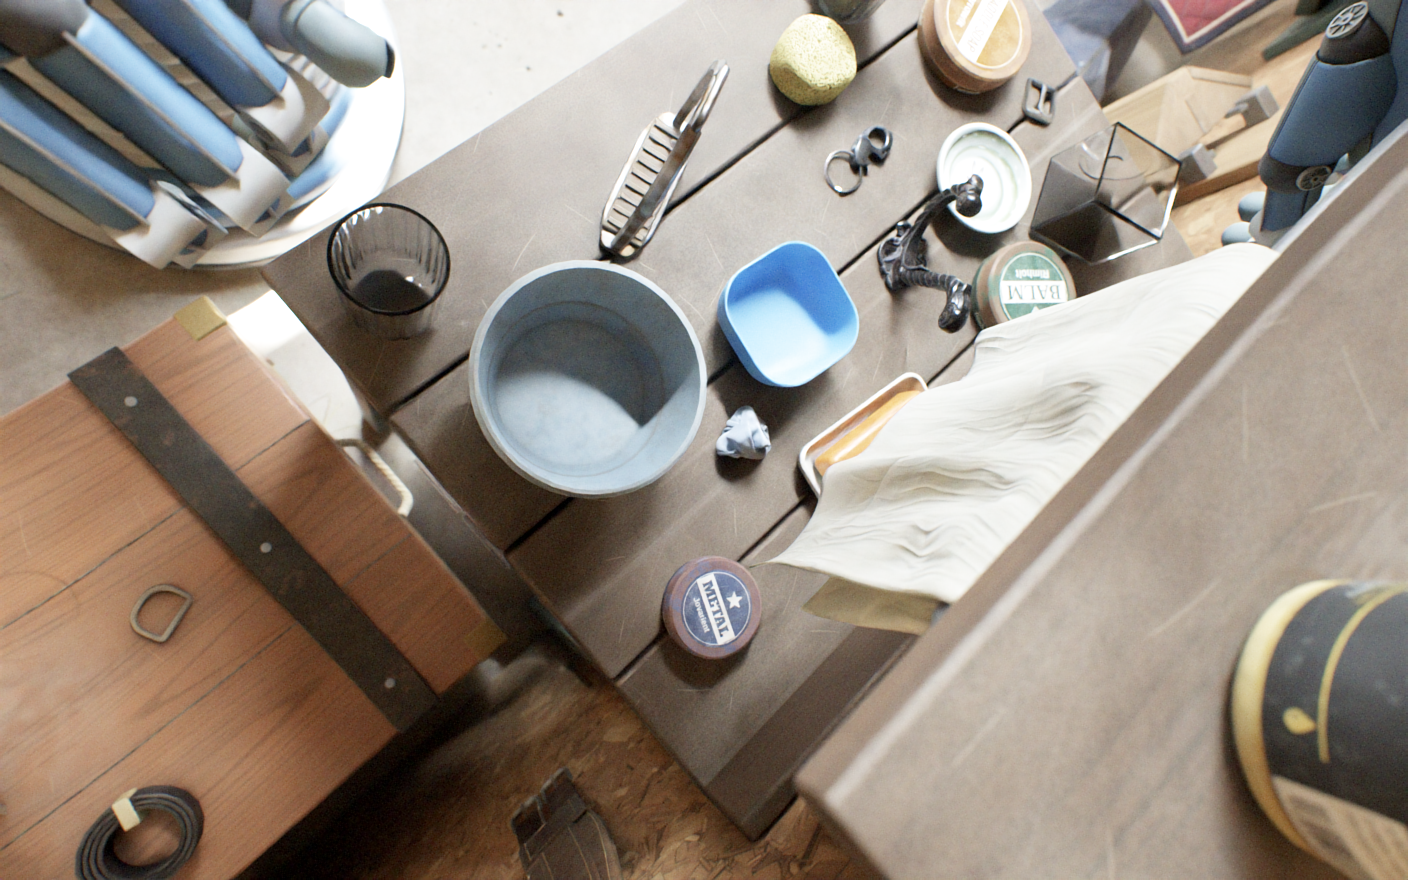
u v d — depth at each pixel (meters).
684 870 0.580
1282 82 1.308
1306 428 0.268
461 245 0.585
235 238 1.204
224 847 0.822
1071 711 0.229
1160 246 0.810
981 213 0.728
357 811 1.245
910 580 0.326
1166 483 0.246
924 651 0.229
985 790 0.217
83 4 0.294
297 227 1.236
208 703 0.825
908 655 0.233
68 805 0.785
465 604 0.912
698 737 0.617
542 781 0.877
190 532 0.830
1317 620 0.233
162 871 0.783
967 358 0.725
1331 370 0.273
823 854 0.501
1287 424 0.265
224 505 0.837
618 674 0.613
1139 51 2.002
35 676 0.783
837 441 0.671
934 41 0.710
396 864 0.955
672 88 0.649
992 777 0.218
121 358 0.817
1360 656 0.217
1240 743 0.239
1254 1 1.407
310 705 0.855
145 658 0.810
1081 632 0.232
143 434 0.819
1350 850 0.222
